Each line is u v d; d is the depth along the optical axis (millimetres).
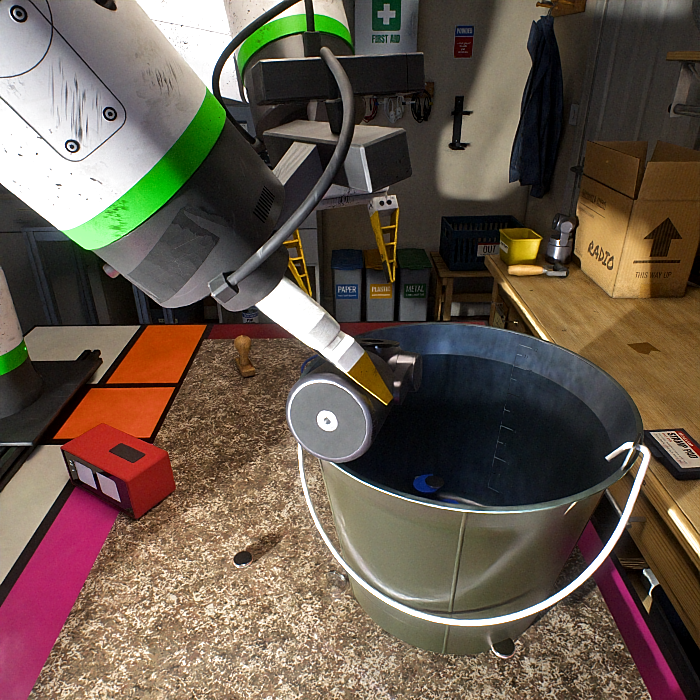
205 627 581
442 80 2876
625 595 616
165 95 242
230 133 278
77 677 535
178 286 285
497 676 533
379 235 492
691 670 888
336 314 3104
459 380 694
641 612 597
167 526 707
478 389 690
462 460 725
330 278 3364
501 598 493
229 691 522
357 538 511
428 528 439
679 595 773
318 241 2724
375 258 3077
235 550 672
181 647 562
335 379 385
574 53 2498
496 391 681
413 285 3026
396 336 675
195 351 1137
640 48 1950
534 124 2621
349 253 3159
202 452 840
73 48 214
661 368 1064
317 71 387
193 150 253
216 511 730
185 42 593
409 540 458
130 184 243
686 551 703
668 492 762
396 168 300
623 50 2074
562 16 2628
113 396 987
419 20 2751
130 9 236
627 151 1527
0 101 213
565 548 489
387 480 722
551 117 2654
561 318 1270
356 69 396
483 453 710
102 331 1223
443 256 3101
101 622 587
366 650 558
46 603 611
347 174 308
